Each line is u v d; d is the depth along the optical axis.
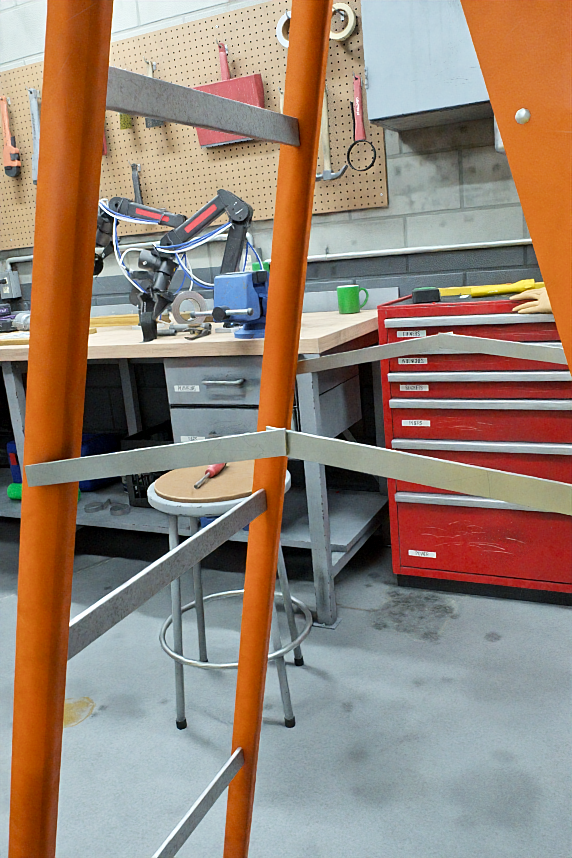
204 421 2.268
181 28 2.734
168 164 2.901
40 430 0.588
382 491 2.788
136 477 2.870
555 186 0.392
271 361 0.965
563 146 0.387
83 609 2.534
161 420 3.258
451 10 2.075
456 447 2.226
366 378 2.792
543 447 2.114
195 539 0.874
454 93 2.127
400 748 1.694
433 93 2.152
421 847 1.408
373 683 1.956
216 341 2.144
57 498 0.594
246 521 0.986
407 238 2.593
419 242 2.578
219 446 0.504
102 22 0.509
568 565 2.195
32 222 3.265
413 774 1.606
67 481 0.574
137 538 3.149
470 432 2.223
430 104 2.163
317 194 2.671
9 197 3.286
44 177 0.539
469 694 1.870
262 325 2.132
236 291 1.997
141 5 2.804
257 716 1.185
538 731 1.706
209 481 1.789
